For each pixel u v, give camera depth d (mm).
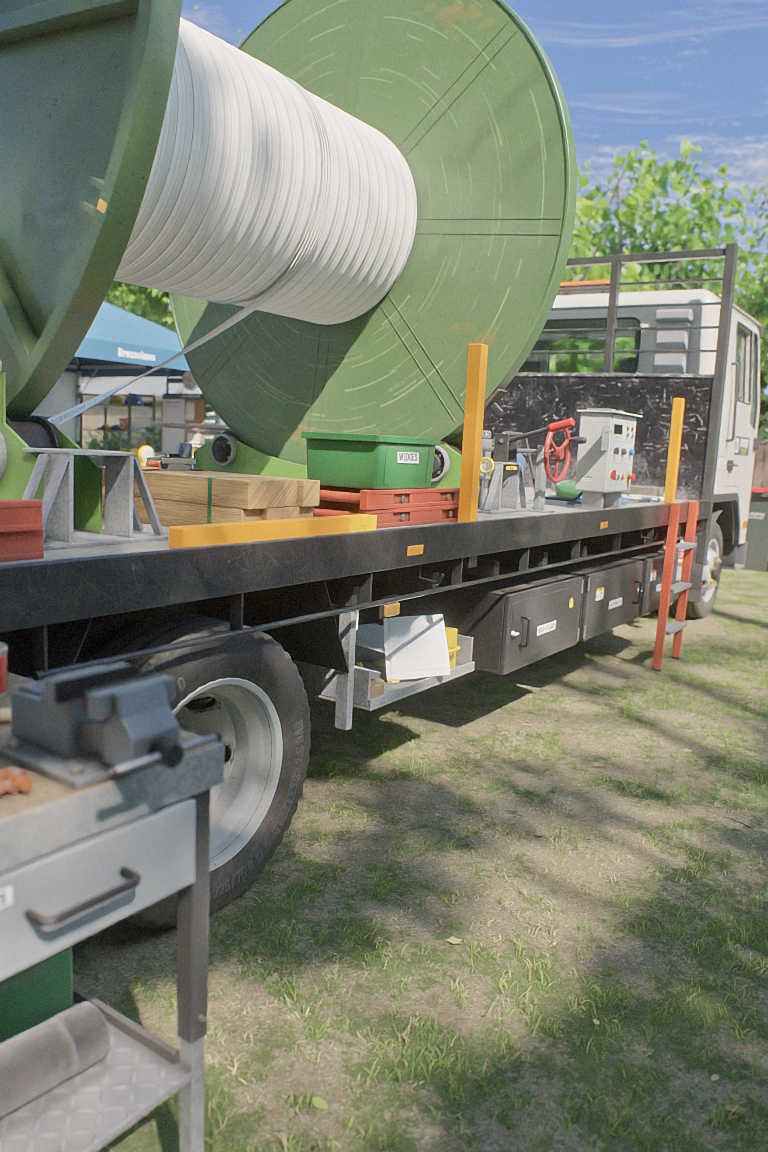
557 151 3413
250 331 4404
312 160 3173
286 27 4096
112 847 1099
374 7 3814
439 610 3685
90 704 1044
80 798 1054
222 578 2008
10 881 978
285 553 2184
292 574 2218
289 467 4289
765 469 10509
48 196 2028
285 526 2247
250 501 2256
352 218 3448
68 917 1002
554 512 3872
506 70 3497
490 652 3566
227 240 3048
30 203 2069
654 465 5934
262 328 4358
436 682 3129
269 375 4361
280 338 4298
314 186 3200
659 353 5918
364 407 4055
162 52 1745
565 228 3423
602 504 4197
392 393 3960
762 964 2136
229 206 2945
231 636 2075
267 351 4354
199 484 2343
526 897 2412
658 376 5851
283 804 2396
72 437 11969
